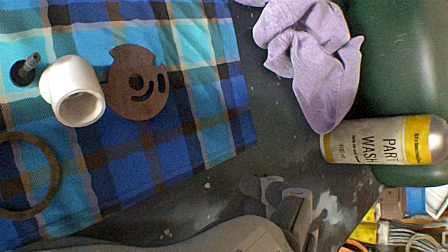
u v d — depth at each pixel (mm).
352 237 1960
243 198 317
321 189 437
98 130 211
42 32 185
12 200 168
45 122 186
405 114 447
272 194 140
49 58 189
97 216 208
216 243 79
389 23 428
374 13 440
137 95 232
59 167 191
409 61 423
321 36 354
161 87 250
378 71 461
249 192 157
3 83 167
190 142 269
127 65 227
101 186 211
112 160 218
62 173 193
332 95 454
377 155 387
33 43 181
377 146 382
